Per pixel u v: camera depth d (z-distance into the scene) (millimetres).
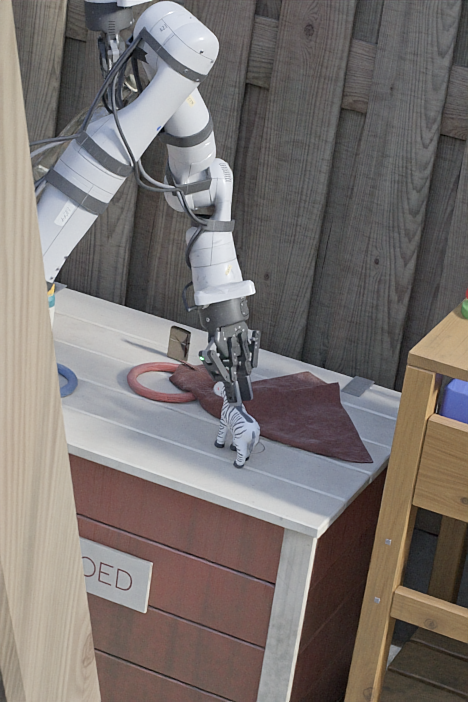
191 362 3307
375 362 3410
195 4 3336
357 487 2970
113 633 3099
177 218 3487
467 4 3163
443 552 3229
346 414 3193
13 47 684
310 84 3293
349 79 3277
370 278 3362
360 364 3424
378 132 3268
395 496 2799
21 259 737
